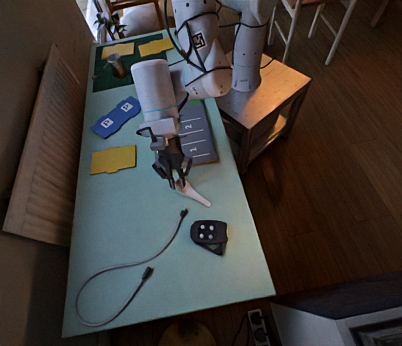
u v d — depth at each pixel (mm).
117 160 810
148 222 690
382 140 1367
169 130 570
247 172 1362
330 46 1836
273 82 1068
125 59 1110
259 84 1061
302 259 1099
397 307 401
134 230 682
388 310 395
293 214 1209
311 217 1191
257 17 774
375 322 386
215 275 598
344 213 1182
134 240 667
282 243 1144
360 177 1268
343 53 1779
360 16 1986
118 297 598
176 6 499
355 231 1134
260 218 1218
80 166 822
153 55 1101
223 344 972
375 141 1369
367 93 1556
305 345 597
